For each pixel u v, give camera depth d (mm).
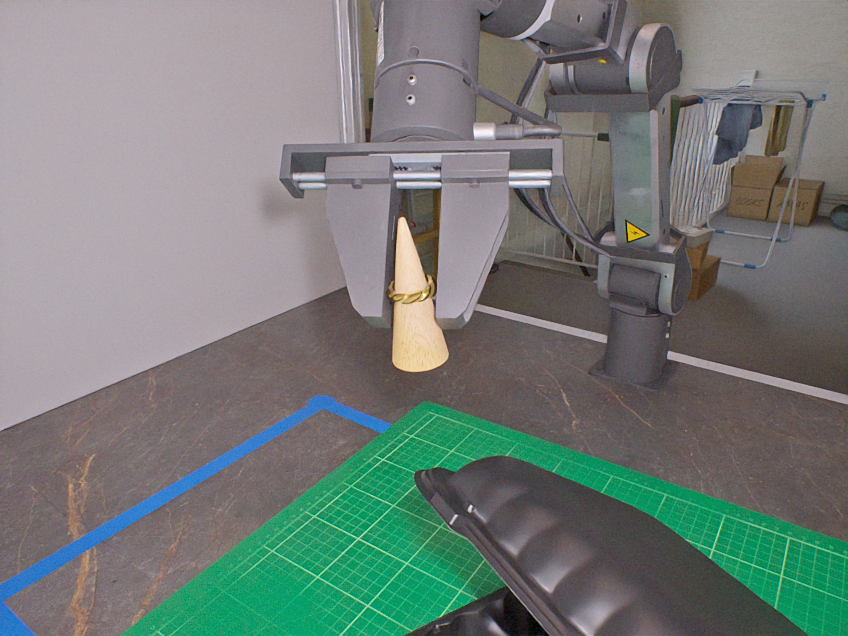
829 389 2346
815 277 3489
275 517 554
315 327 944
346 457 641
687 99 3551
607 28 536
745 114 3731
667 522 545
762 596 470
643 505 565
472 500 308
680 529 536
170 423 702
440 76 323
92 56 682
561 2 445
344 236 324
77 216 707
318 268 1041
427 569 497
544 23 441
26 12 623
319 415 715
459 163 318
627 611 240
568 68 564
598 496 367
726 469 617
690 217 4302
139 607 469
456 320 310
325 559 508
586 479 600
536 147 321
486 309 1011
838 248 3988
